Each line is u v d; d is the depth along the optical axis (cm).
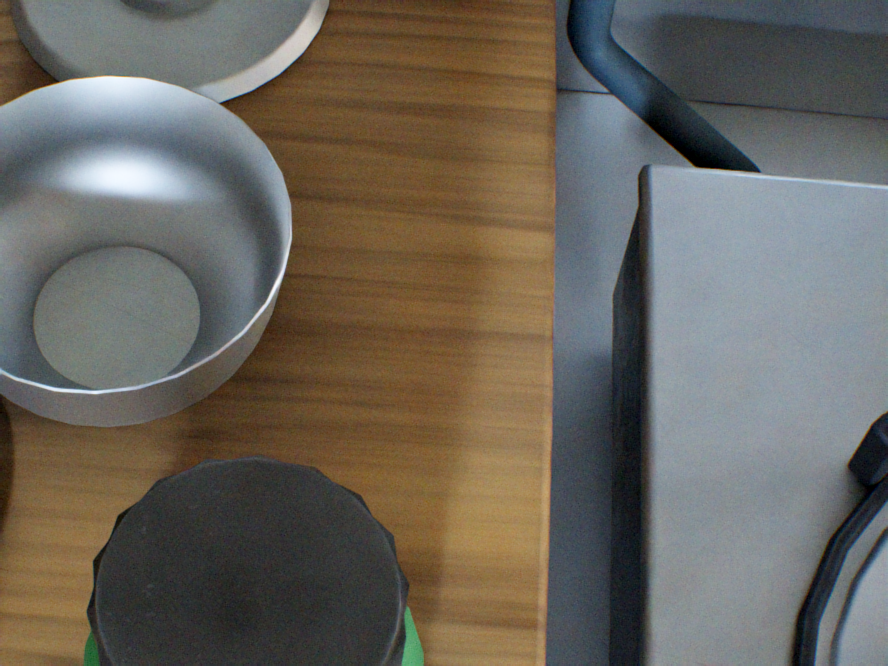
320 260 57.8
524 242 58.1
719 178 62.8
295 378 55.8
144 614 38.3
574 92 78.2
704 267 61.1
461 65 61.4
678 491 57.2
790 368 59.3
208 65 60.3
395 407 55.4
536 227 58.4
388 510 53.8
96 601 38.4
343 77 61.1
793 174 76.4
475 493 54.1
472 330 56.6
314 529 39.2
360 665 37.8
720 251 61.4
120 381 55.2
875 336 59.9
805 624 54.4
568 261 74.2
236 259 56.0
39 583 52.6
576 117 77.6
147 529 39.2
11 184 55.9
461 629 52.1
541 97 60.8
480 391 55.6
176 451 54.6
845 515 56.8
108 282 56.8
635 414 62.3
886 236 61.7
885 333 59.9
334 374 55.9
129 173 57.0
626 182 76.0
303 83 61.0
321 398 55.5
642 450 58.3
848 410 58.6
